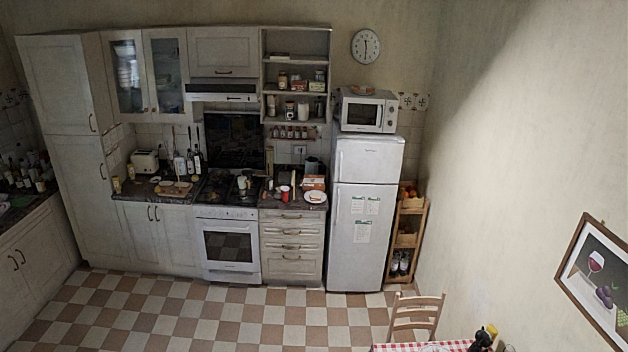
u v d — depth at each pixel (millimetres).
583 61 1149
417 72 2838
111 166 2633
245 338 2584
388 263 3073
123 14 2600
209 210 2707
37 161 2916
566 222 1228
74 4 2547
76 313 2599
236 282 3029
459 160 2295
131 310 2704
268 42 2715
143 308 2740
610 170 1028
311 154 3157
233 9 2618
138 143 3095
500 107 1761
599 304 1039
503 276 1668
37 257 2507
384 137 2478
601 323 1027
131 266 3082
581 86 1161
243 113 2906
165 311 2741
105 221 2784
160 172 3034
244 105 2956
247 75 2521
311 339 2614
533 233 1439
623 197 977
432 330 2032
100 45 2376
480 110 1995
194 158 2929
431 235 2787
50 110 2348
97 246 2906
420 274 3006
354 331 2696
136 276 3066
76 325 2496
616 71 1010
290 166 3185
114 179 2605
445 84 2558
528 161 1500
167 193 2686
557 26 1285
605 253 1027
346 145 2439
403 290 3118
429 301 1957
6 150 2700
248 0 2591
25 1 2523
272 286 3111
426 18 2647
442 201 2582
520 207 1554
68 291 2797
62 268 2812
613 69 1021
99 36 2352
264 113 2818
